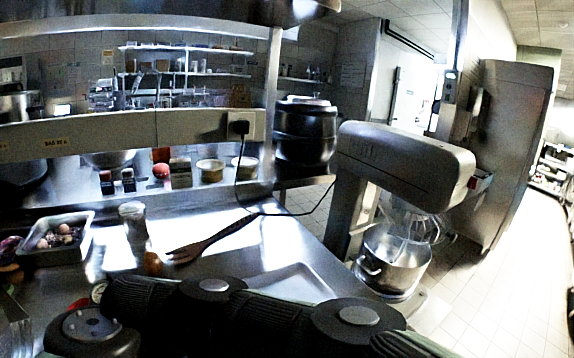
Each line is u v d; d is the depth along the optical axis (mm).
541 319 924
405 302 687
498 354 794
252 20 533
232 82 3342
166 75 2799
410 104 4064
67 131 391
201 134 584
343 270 482
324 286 412
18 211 373
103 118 434
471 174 488
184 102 2889
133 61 2295
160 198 611
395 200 596
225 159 1050
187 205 665
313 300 395
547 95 1074
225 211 674
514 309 1077
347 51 3772
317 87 4152
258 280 419
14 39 1410
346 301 53
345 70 3887
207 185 763
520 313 1028
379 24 3073
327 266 492
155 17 2387
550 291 1144
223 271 443
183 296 50
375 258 609
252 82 3504
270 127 688
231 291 57
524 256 1664
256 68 3436
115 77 2226
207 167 767
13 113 416
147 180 738
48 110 2026
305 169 1025
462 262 1664
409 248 754
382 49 3310
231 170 922
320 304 51
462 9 1155
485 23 1337
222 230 562
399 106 3898
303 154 1026
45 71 1828
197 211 652
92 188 620
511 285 1312
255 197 784
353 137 668
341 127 718
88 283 322
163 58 2682
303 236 597
